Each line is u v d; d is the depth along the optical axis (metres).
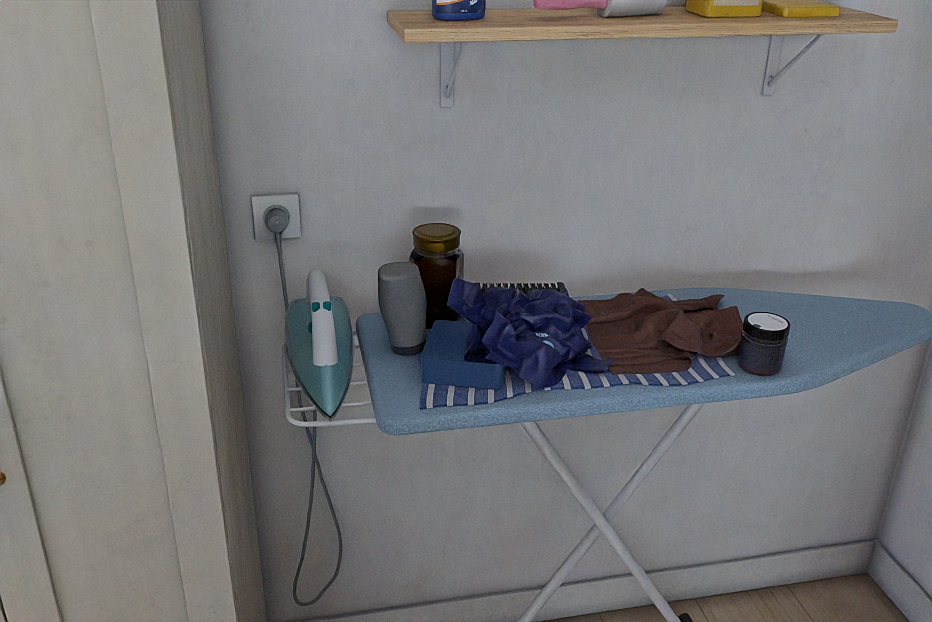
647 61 1.585
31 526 1.067
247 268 1.600
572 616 2.134
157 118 0.895
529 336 1.356
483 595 2.053
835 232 1.823
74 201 0.921
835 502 2.162
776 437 2.032
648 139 1.650
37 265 0.942
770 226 1.785
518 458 1.909
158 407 1.033
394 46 1.485
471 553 1.997
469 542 1.982
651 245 1.749
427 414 1.303
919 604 2.092
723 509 2.096
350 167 1.558
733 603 2.179
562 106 1.589
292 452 1.787
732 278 1.821
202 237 1.116
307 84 1.482
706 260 1.789
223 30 1.420
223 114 1.476
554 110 1.589
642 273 1.772
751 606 2.171
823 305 1.648
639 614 2.142
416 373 1.407
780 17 1.447
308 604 1.847
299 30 1.443
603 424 1.915
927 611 2.067
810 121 1.702
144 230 0.941
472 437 1.860
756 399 1.972
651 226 1.730
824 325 1.575
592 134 1.623
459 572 2.014
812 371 1.430
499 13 1.443
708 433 1.986
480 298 1.439
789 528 2.168
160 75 0.878
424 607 2.022
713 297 1.637
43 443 1.032
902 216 1.840
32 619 1.125
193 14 1.251
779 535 2.172
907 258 1.889
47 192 0.912
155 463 1.074
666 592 2.161
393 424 1.290
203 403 1.043
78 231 0.935
